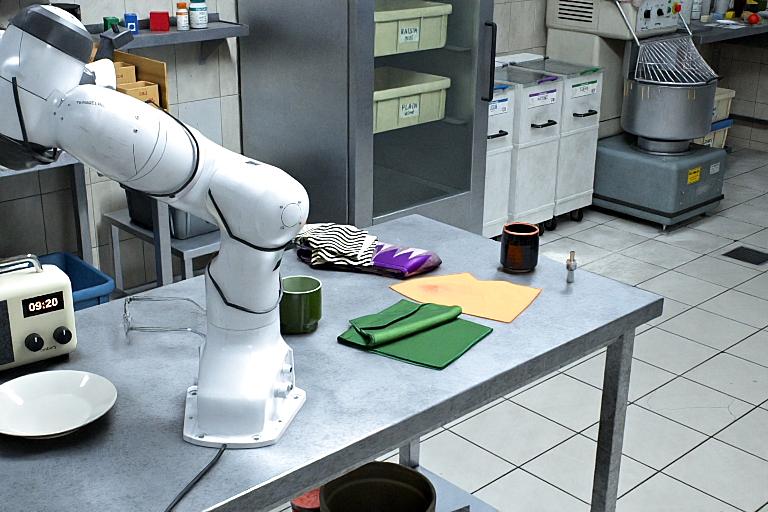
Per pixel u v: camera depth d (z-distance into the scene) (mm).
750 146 6742
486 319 1882
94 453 1431
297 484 1410
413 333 1808
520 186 4739
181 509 1308
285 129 3979
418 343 1770
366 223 3841
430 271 2108
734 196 5713
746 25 5753
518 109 4601
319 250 2113
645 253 4824
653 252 4839
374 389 1620
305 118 3870
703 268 4648
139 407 1556
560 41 5295
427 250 2226
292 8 3773
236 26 3852
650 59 5307
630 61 5244
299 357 1724
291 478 1399
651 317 1978
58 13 1270
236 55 4128
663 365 3715
